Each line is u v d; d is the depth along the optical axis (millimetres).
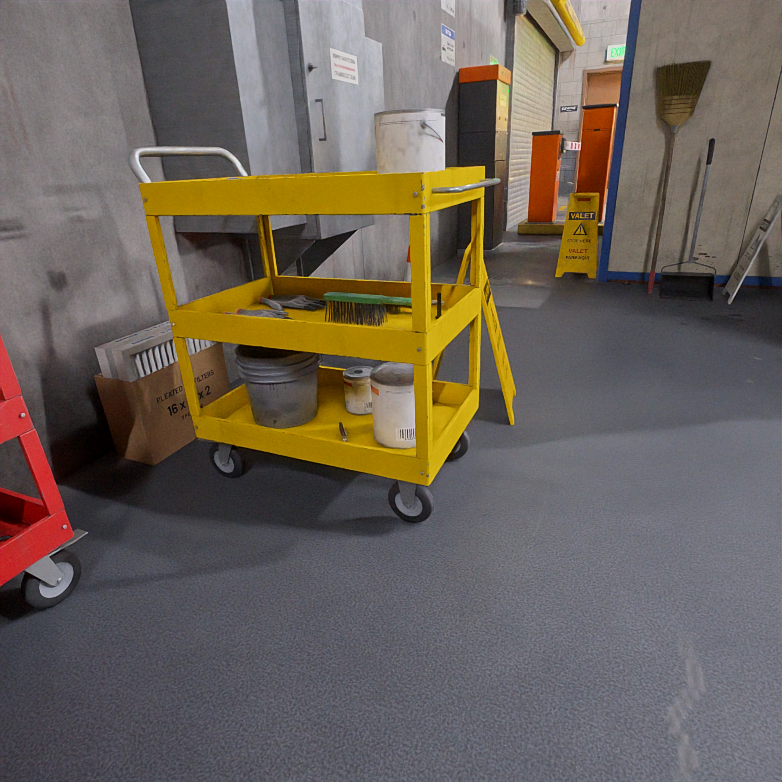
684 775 790
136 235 1781
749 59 3032
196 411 1469
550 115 9020
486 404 2009
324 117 1901
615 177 3533
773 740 830
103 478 1638
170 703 933
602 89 8902
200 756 846
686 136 3293
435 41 3990
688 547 1241
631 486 1477
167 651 1035
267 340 1259
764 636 1007
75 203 1572
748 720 861
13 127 1391
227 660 1010
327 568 1229
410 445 1388
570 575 1175
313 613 1107
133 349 1588
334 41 1954
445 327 1195
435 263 4641
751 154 3198
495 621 1067
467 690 931
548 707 896
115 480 1624
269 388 1463
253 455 1729
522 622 1062
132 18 1666
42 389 1552
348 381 1557
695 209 3426
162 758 846
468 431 1817
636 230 3612
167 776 820
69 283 1587
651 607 1083
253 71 1662
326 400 1701
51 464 1607
